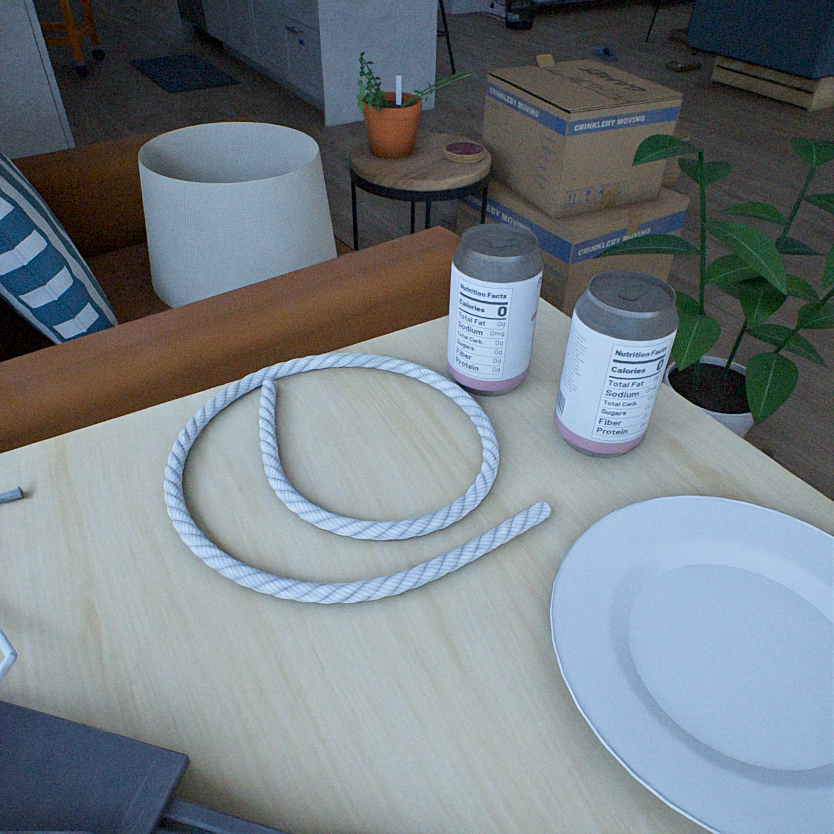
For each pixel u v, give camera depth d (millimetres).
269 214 1112
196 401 538
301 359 564
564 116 1514
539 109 1588
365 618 391
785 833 294
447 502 461
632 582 402
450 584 410
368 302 1000
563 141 1540
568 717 349
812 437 1669
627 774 328
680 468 490
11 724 314
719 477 483
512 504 460
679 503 440
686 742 329
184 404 535
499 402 544
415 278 1042
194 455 491
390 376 568
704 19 3839
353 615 392
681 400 550
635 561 409
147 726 341
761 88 3913
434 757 332
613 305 430
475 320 500
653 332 423
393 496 464
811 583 402
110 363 831
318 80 3312
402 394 549
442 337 614
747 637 380
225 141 1309
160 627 384
